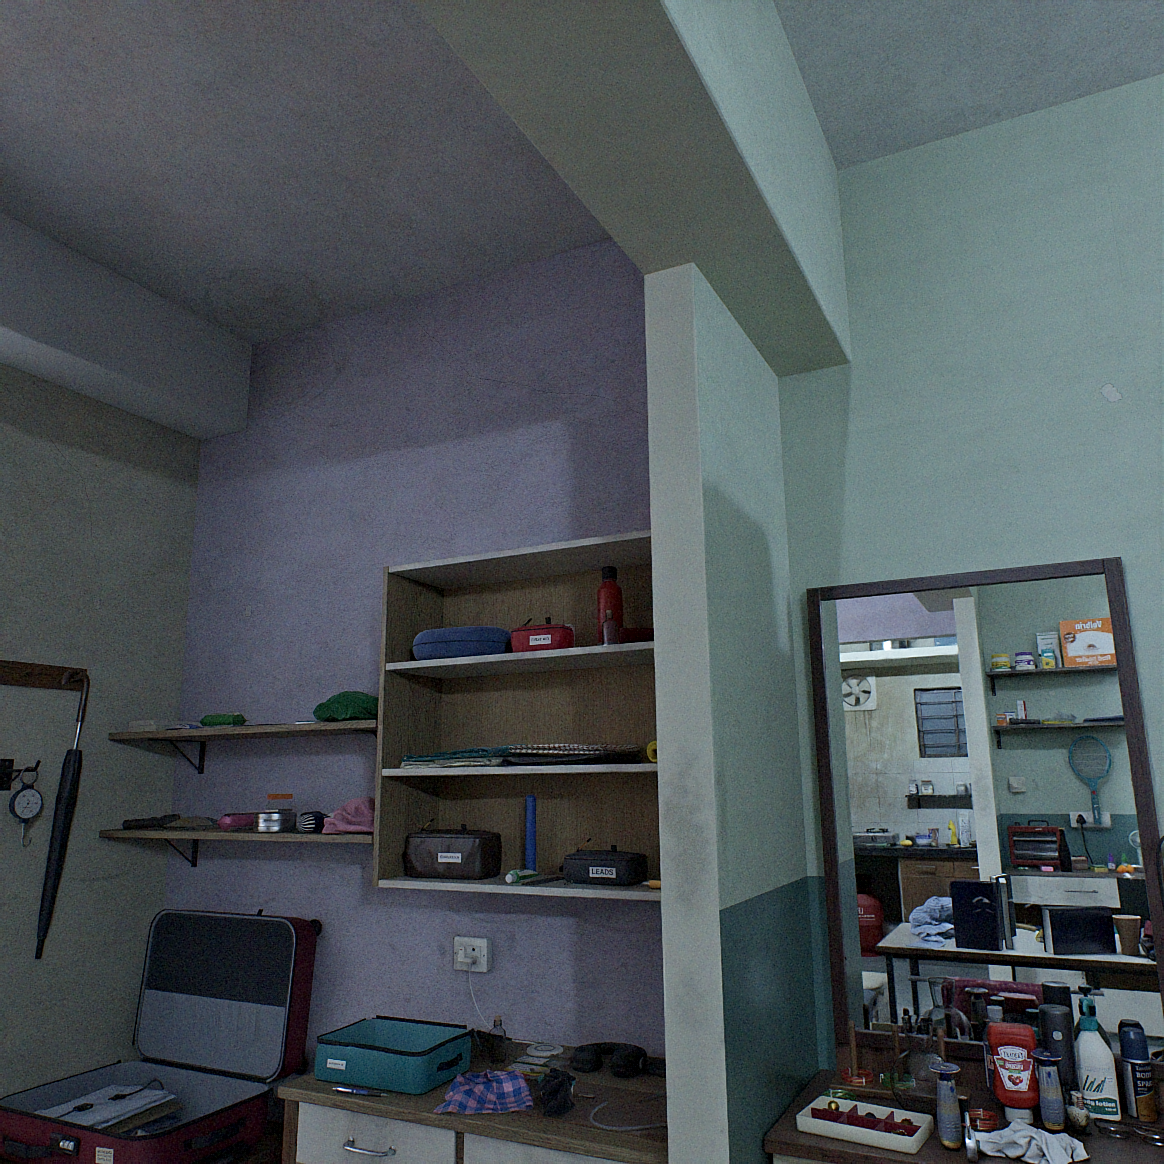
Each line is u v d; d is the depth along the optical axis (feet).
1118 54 6.808
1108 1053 5.746
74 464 9.719
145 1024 9.306
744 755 6.020
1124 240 6.906
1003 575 6.720
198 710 10.417
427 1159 6.138
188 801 10.229
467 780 8.614
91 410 9.963
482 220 8.728
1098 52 6.787
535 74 4.512
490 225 8.808
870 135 7.636
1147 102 7.010
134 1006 9.676
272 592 10.229
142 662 10.195
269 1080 8.443
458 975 8.314
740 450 6.696
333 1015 8.845
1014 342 7.131
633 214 5.640
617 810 7.883
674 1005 5.320
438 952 8.450
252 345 11.129
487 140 7.640
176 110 7.257
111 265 9.407
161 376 9.909
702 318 6.212
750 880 5.858
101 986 9.376
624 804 7.864
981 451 7.095
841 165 8.006
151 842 10.058
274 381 10.838
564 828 8.076
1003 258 7.285
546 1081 6.221
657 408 6.085
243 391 10.933
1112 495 6.631
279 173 8.021
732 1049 5.249
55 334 8.864
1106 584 6.413
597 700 8.157
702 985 5.269
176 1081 8.905
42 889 8.947
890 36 6.617
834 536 7.492
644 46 4.348
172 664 10.540
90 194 8.274
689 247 5.997
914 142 7.727
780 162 5.953
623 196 5.464
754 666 6.435
